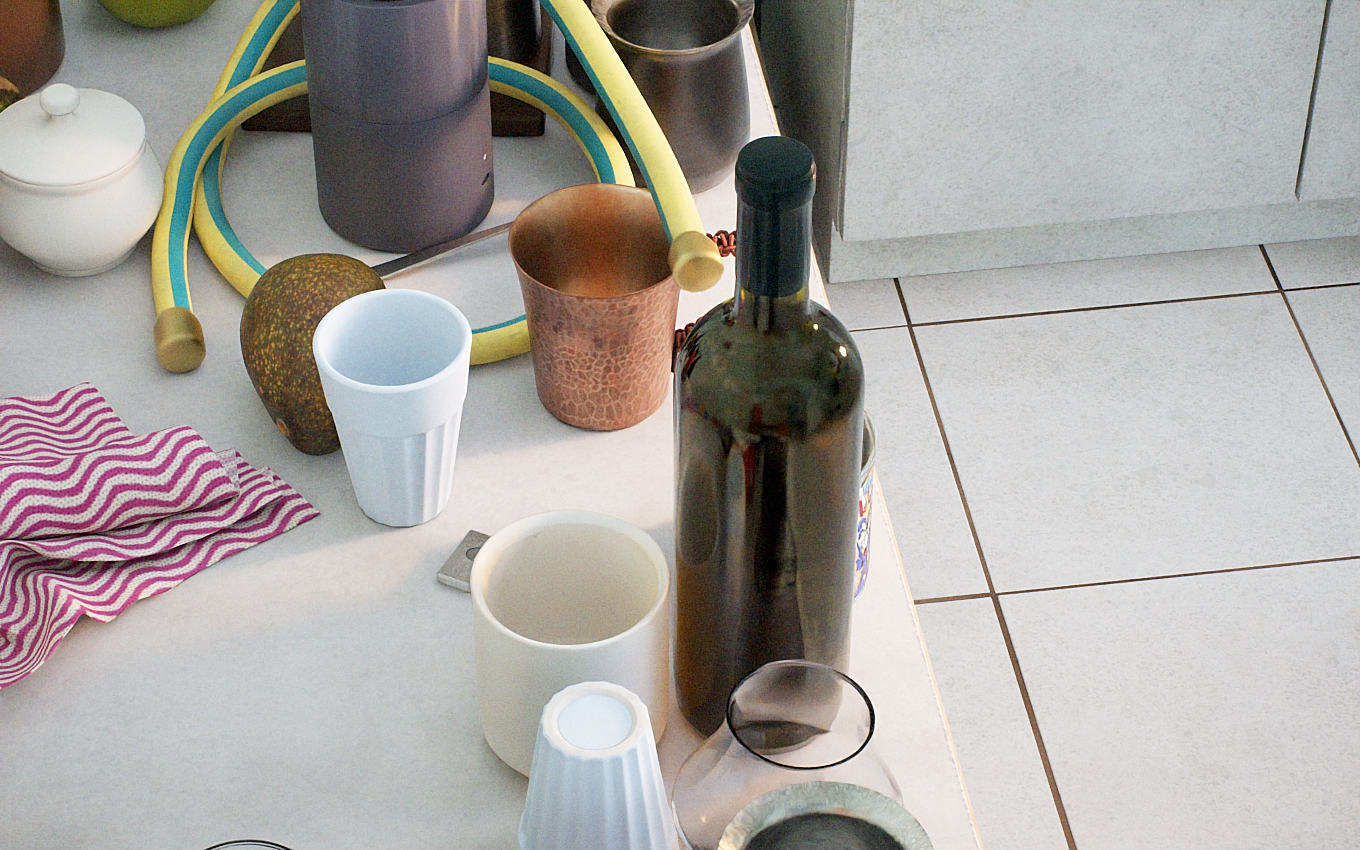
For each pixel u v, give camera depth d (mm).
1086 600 2491
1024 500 2576
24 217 1550
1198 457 2615
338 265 1480
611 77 1536
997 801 2336
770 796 1206
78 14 1760
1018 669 2436
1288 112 2653
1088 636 2461
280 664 1390
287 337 1459
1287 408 2661
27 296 1577
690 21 1642
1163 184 2685
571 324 1452
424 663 1391
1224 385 2683
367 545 1446
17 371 1535
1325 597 2495
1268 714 2401
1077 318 2748
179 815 1325
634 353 1469
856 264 2770
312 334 1457
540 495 1471
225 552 1438
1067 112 2619
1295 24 2593
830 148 2679
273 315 1465
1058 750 2373
